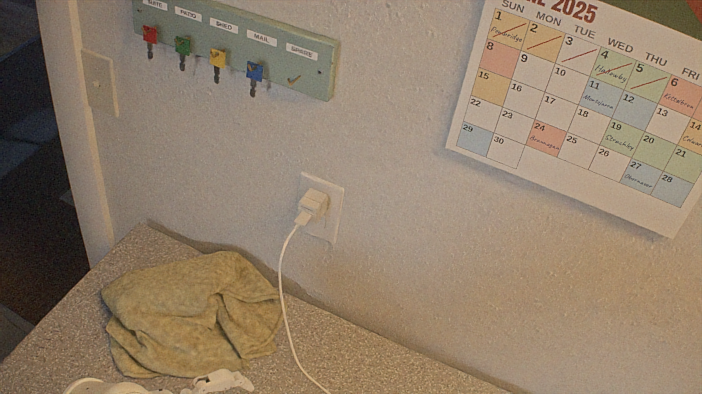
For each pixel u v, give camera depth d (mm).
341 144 867
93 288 1034
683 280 756
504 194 801
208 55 850
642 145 666
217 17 804
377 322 1069
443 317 991
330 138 869
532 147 729
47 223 2284
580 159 711
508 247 850
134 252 1104
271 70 820
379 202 902
